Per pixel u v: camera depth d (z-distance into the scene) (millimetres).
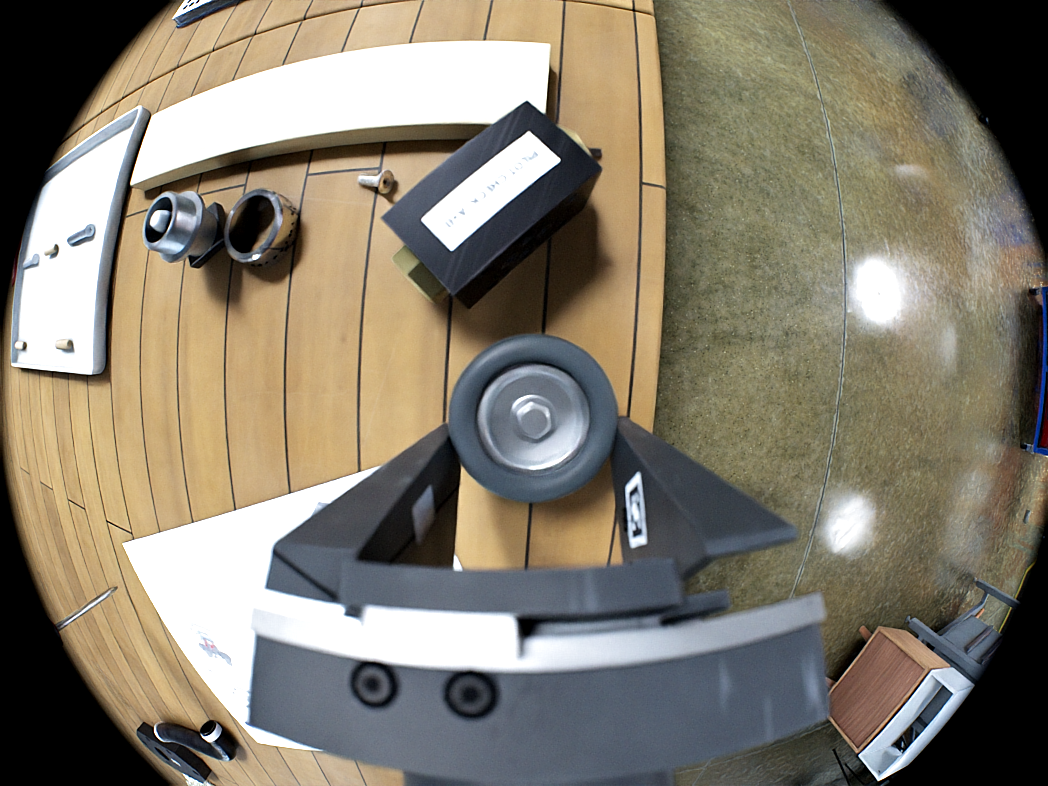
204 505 178
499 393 140
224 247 163
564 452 141
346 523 69
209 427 173
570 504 184
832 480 1159
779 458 1137
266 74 137
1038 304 1154
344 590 51
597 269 173
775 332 1091
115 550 179
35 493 170
